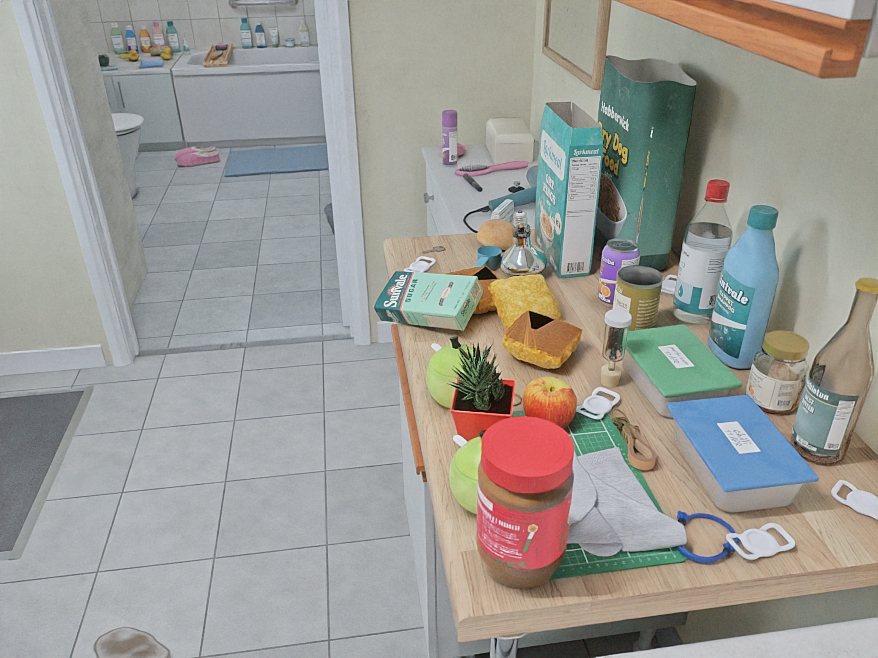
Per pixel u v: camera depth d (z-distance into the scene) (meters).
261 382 2.723
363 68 2.417
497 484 0.732
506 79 2.504
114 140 3.166
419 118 2.528
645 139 1.314
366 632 1.808
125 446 2.417
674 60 1.476
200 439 2.445
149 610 1.868
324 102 2.579
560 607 0.790
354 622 1.833
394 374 2.761
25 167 2.418
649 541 0.842
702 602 0.822
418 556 1.629
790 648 0.808
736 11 0.684
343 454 2.374
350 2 2.311
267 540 2.065
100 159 2.956
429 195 2.459
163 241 3.815
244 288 3.361
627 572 0.824
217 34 5.398
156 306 3.224
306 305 3.220
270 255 3.660
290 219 4.053
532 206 2.002
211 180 4.602
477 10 2.378
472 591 0.804
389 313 1.284
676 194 1.377
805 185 1.095
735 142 1.277
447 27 2.391
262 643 1.784
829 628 0.830
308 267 3.541
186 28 5.348
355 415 2.549
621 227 1.422
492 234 1.527
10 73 2.270
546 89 2.366
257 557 2.013
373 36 2.372
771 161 1.176
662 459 0.985
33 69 2.260
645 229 1.400
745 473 0.880
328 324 3.079
